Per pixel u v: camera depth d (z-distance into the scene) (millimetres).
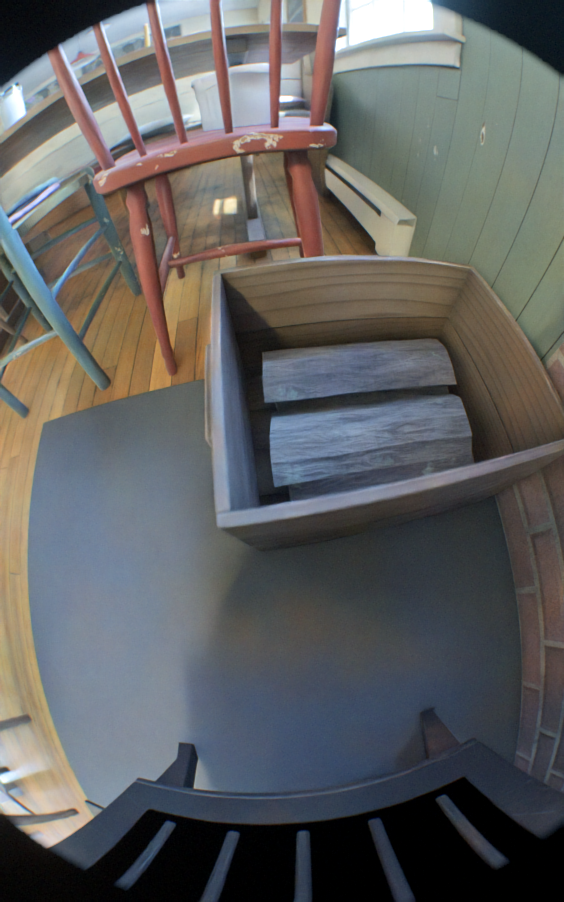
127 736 304
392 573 433
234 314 421
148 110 598
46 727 270
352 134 654
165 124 568
